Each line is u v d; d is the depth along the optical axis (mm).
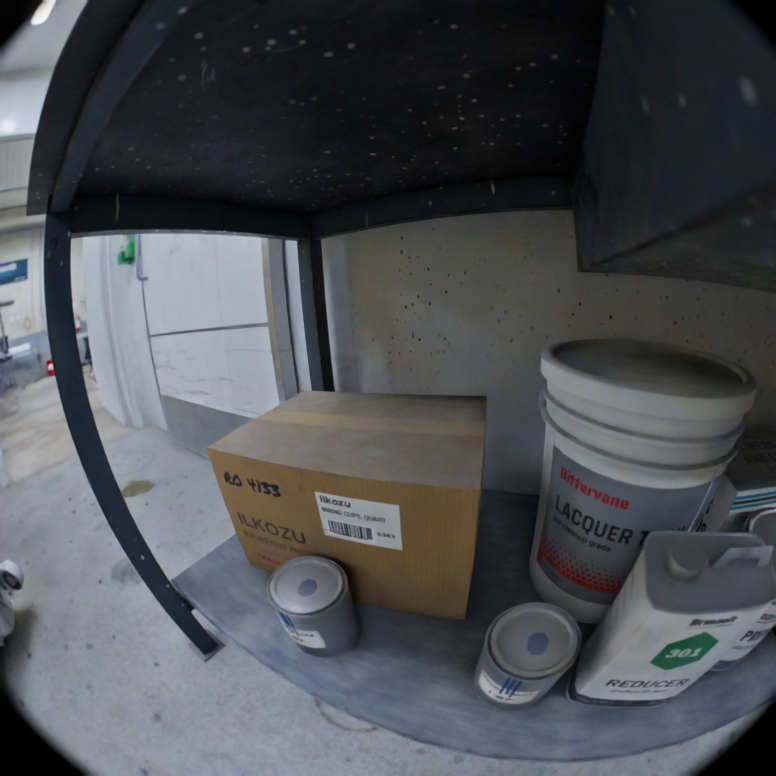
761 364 348
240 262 856
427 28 135
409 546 349
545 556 367
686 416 189
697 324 431
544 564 369
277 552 439
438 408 535
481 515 606
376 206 613
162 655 353
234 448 420
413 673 282
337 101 240
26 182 2134
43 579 368
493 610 372
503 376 662
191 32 91
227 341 969
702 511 213
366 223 634
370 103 250
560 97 208
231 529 837
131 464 1188
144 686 252
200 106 189
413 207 580
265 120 251
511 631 238
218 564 474
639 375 269
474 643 319
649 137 95
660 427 213
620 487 251
